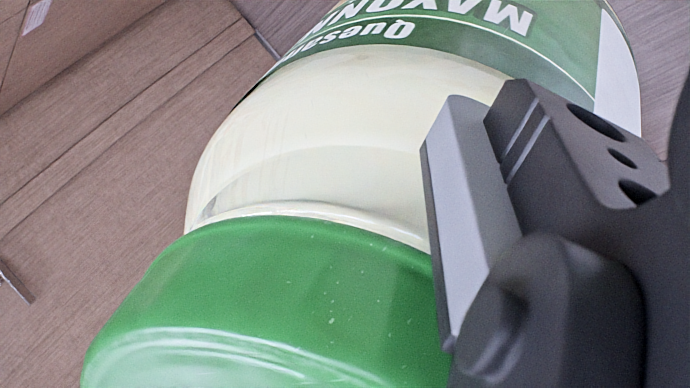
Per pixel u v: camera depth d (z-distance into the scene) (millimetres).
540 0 115
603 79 108
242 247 71
